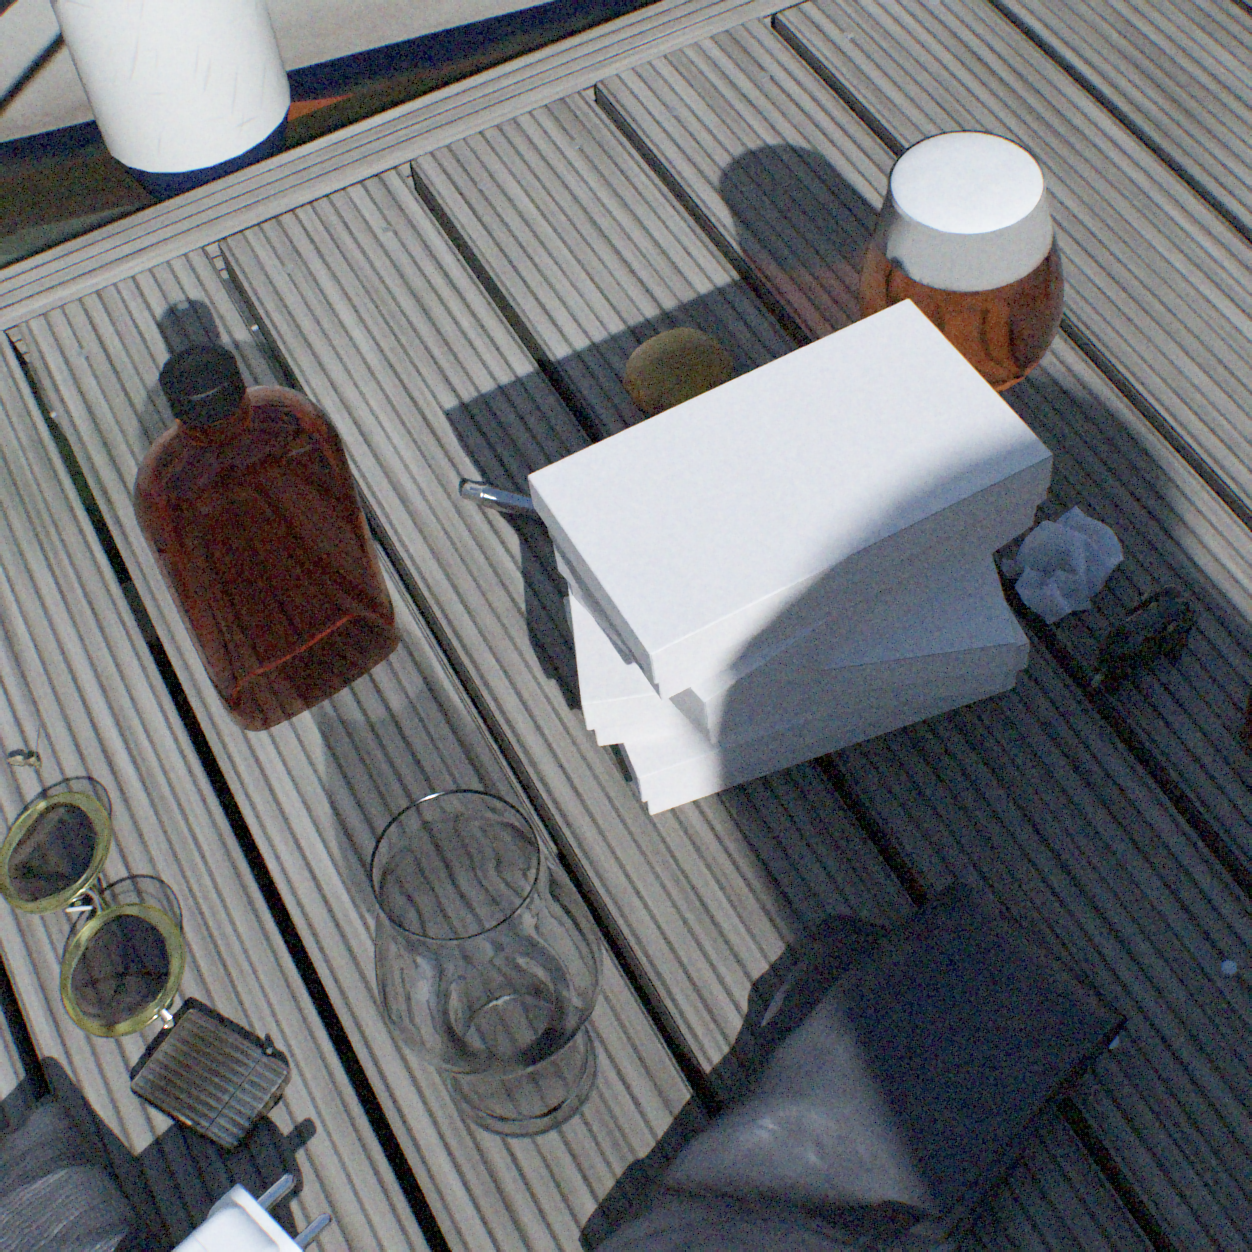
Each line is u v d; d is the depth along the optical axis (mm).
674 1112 817
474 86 1216
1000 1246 771
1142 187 1112
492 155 1177
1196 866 860
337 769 932
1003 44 1196
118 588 1010
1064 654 939
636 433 830
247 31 1417
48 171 1921
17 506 1049
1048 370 1037
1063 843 873
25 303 1140
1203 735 899
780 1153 784
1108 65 1176
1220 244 1080
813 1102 785
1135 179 1116
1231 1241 763
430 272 1123
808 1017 801
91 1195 781
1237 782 883
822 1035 796
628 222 1132
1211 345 1038
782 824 892
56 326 1127
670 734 878
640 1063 831
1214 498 978
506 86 1213
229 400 798
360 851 904
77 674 979
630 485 814
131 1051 856
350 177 1180
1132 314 1055
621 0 1912
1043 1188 783
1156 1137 791
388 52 1863
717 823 896
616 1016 845
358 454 1047
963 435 814
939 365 837
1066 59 1185
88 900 902
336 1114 830
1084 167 1126
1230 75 1161
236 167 1476
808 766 909
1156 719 906
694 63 1211
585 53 1225
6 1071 855
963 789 894
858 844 883
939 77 1183
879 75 1189
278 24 1748
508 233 1136
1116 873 862
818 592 790
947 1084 788
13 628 1000
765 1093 790
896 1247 760
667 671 777
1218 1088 800
